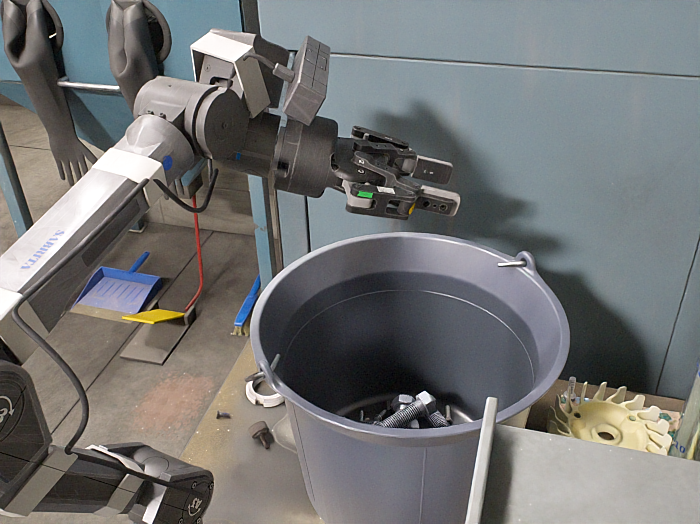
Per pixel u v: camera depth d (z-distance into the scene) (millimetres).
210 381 2286
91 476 571
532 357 771
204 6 1751
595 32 784
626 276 935
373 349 922
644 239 900
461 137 890
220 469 876
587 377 1041
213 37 641
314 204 1003
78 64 1936
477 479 227
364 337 909
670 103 804
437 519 730
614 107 822
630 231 900
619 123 830
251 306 2496
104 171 546
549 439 255
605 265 935
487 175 909
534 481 241
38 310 482
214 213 2958
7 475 467
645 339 980
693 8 747
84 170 2131
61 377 2322
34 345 485
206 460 888
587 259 937
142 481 624
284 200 1015
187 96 581
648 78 795
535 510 232
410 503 708
